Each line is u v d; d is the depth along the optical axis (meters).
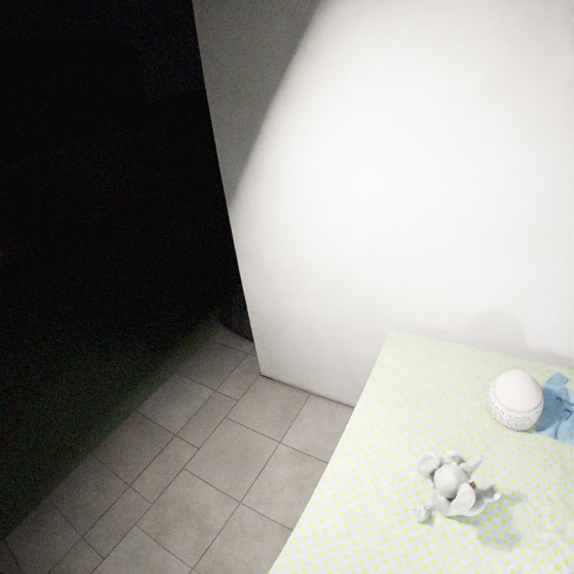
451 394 1.168
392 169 1.250
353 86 1.149
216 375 2.549
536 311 1.221
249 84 1.343
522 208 1.066
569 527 0.635
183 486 1.773
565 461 0.823
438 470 0.778
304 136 1.358
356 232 1.481
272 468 1.842
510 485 0.822
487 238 1.193
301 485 1.734
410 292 1.500
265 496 1.695
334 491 0.920
